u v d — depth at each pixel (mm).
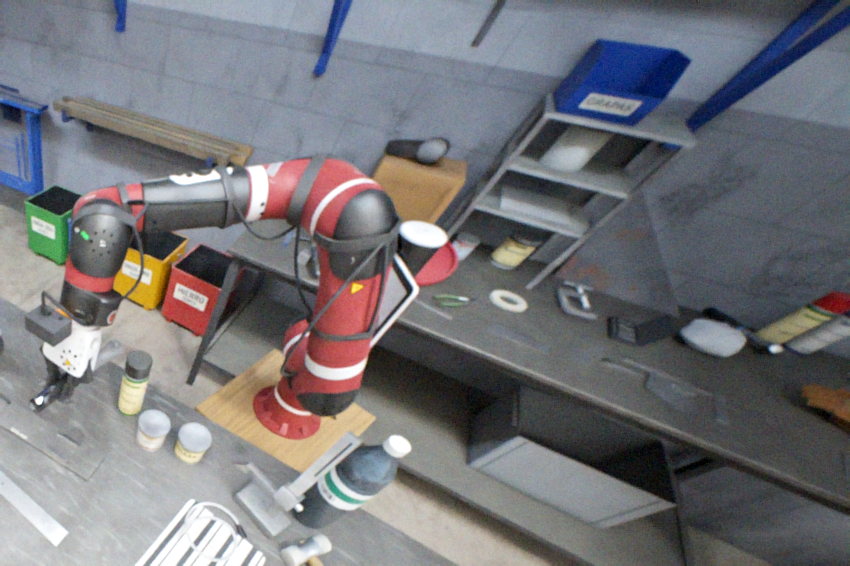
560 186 1520
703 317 1468
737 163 1266
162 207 676
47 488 936
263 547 868
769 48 1112
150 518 900
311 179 633
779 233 1295
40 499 919
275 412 1186
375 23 1558
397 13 1509
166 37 2023
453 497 1967
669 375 1268
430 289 1517
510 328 1390
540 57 1372
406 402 2011
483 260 1657
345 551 869
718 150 1272
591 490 1549
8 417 1048
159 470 976
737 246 1359
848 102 1107
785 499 1660
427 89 1580
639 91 1268
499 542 1834
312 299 2382
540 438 1851
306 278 1533
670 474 1503
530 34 1356
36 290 2869
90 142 2665
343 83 1720
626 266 1486
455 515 1909
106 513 903
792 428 1154
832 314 1244
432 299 1478
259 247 1659
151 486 949
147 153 2464
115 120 2233
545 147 1485
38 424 1038
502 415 1752
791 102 1155
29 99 2633
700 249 1410
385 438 1870
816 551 1698
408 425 1922
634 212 1432
